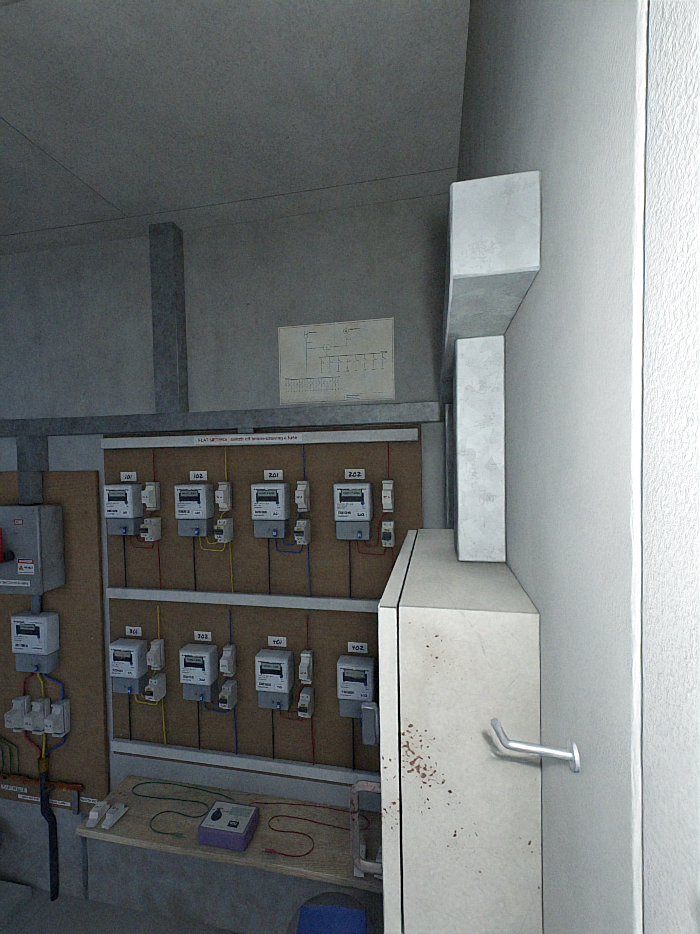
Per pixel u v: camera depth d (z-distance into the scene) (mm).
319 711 1430
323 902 1213
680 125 117
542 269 266
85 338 1599
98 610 1595
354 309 1386
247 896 1543
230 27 812
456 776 296
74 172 1202
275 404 1454
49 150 1119
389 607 302
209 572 1495
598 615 179
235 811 1379
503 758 289
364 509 1314
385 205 1354
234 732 1498
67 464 1636
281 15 791
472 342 407
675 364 120
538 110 274
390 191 1303
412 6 780
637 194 143
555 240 237
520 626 283
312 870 1233
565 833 233
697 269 110
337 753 1422
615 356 160
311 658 1411
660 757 131
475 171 688
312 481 1406
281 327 1437
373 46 852
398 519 1351
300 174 1220
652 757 136
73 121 1026
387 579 1366
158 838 1349
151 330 1541
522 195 264
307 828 1372
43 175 1214
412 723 301
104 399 1592
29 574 1516
